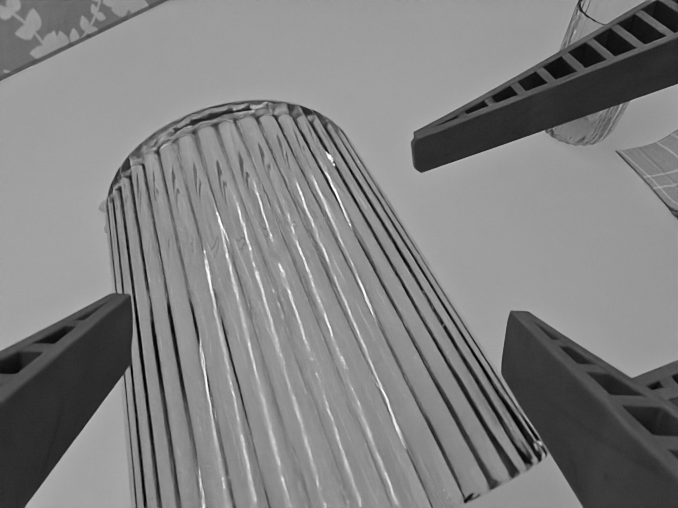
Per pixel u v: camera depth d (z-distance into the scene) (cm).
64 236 34.4
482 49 53.2
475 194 38.9
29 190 37.0
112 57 49.0
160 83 46.6
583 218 37.7
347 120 44.2
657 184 40.0
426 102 46.5
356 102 46.1
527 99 15.6
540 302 32.6
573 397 7.8
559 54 16.3
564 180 40.3
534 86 16.5
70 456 25.3
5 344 29.1
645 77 16.4
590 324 31.7
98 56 49.0
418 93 47.4
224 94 45.9
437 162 16.4
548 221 37.3
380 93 47.2
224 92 46.1
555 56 16.2
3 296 31.1
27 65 47.0
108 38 51.3
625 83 16.3
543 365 8.8
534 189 39.5
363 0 59.4
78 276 32.3
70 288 31.7
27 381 6.7
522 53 53.0
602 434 7.0
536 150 42.7
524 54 52.9
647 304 32.8
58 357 7.5
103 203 35.3
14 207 35.9
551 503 24.9
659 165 41.6
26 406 6.7
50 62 47.9
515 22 57.4
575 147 43.1
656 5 17.0
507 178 40.2
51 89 45.2
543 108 16.0
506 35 55.4
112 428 26.3
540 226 37.0
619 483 6.5
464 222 36.9
